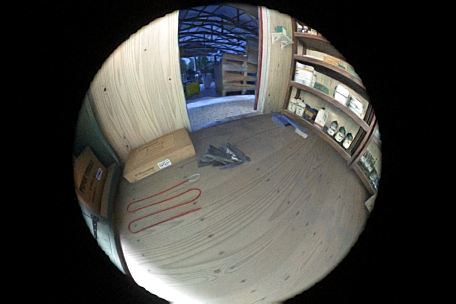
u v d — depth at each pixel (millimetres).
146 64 284
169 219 344
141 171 469
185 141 599
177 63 405
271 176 526
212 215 385
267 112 1229
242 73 1806
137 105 437
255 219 367
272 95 1053
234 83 1988
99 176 263
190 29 1645
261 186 485
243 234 323
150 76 366
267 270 187
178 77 487
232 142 745
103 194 249
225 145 682
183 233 315
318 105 896
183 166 581
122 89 282
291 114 1068
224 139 772
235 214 389
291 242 262
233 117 1074
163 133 708
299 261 176
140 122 528
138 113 477
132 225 274
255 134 829
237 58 1510
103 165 334
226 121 1001
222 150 678
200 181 510
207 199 440
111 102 268
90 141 201
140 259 152
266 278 156
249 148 697
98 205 168
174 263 202
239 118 1062
